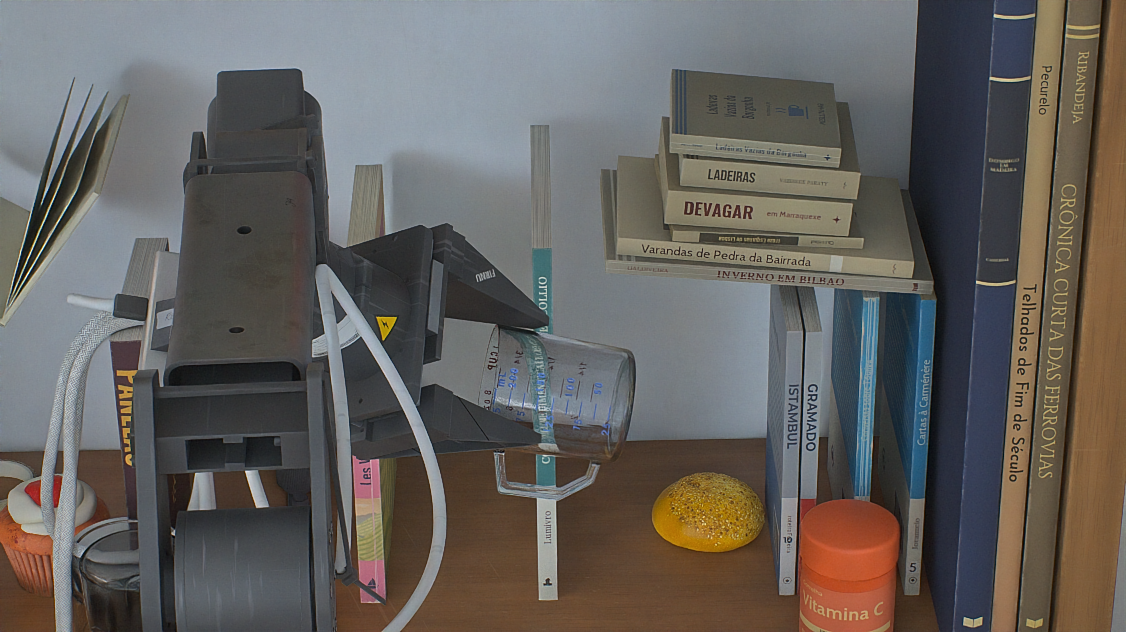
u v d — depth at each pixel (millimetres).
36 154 1914
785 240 1739
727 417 2022
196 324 1204
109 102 1896
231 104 1431
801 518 1820
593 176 1927
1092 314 1636
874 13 1872
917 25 1862
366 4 1864
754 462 1997
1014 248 1620
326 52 1880
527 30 1875
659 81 1894
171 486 1876
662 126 1809
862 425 1790
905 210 1828
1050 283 1631
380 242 1500
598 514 1940
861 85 1897
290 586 1142
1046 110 1580
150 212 1936
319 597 1143
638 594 1853
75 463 1760
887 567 1742
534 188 1797
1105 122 1577
